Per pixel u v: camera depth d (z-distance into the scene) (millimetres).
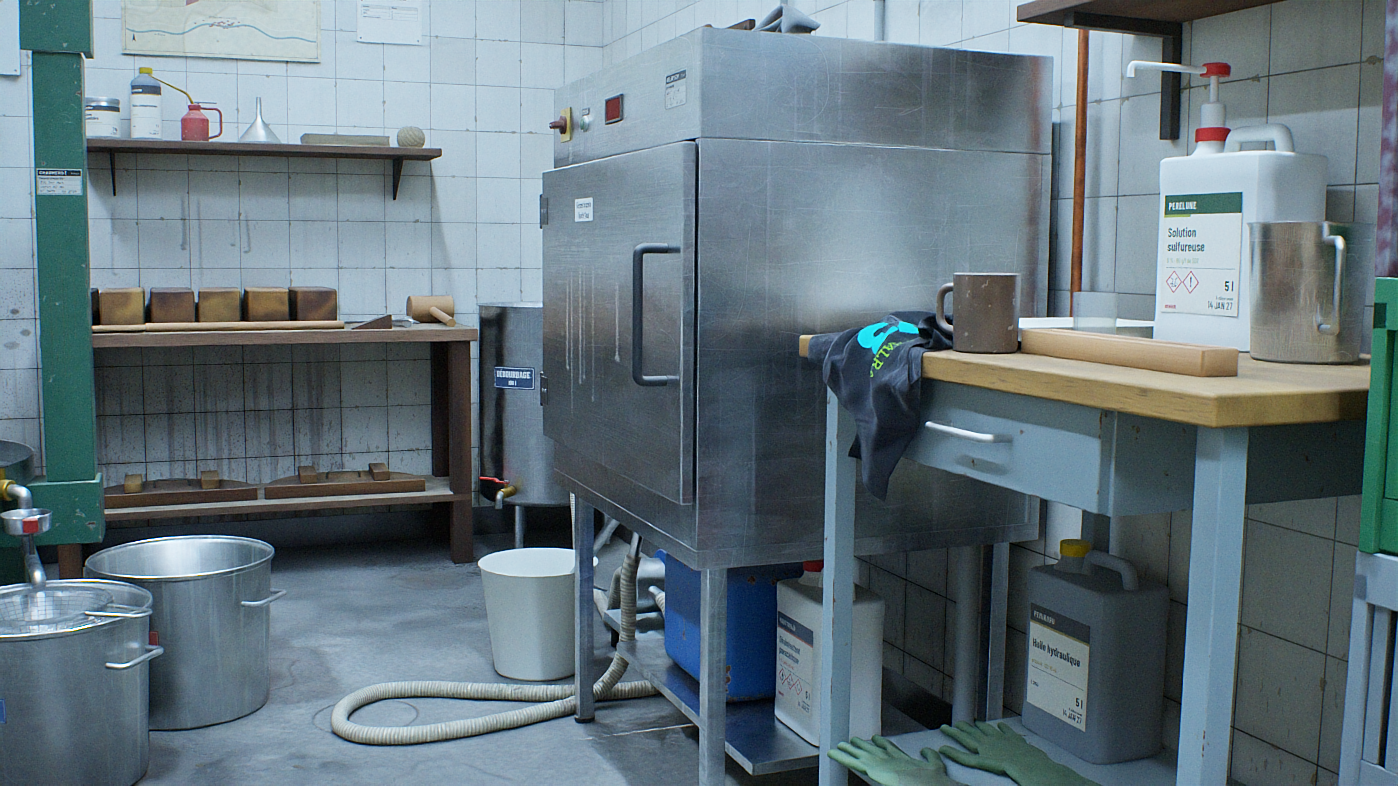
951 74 2018
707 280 1902
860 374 1630
